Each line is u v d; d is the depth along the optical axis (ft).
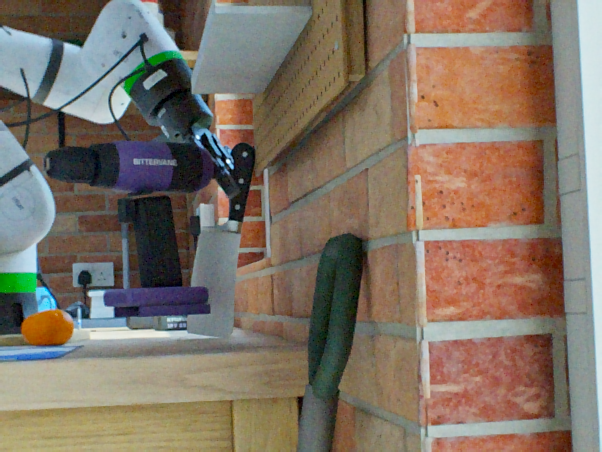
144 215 4.923
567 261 3.058
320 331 3.988
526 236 3.098
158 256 4.939
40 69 6.280
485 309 3.061
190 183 5.016
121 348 5.038
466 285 3.058
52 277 14.842
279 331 5.945
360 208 3.747
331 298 4.003
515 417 3.060
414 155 3.058
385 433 3.480
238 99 9.738
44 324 5.436
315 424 3.757
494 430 3.059
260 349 4.406
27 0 14.985
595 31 2.939
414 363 3.093
